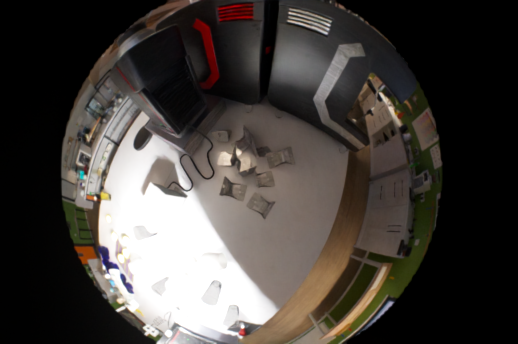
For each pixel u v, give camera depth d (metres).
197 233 0.415
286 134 0.535
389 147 0.956
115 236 0.323
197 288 0.335
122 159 0.506
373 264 0.563
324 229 0.419
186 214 0.434
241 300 0.326
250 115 0.564
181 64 0.200
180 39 0.120
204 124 0.455
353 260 1.046
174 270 0.355
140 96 0.171
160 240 0.393
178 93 0.277
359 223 1.216
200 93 0.358
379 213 0.908
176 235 0.407
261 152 0.495
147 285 0.285
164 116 0.272
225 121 0.554
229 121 0.553
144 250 0.365
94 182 0.682
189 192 0.459
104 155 0.806
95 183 0.711
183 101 0.311
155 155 0.507
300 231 0.421
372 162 1.433
